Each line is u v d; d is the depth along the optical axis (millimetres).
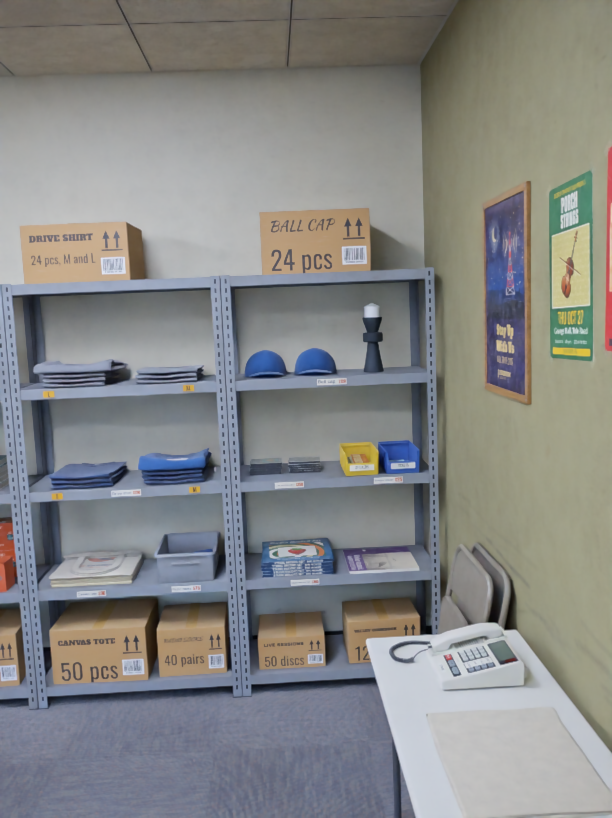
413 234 3680
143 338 3686
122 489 3353
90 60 3330
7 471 3537
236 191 3620
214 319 3277
